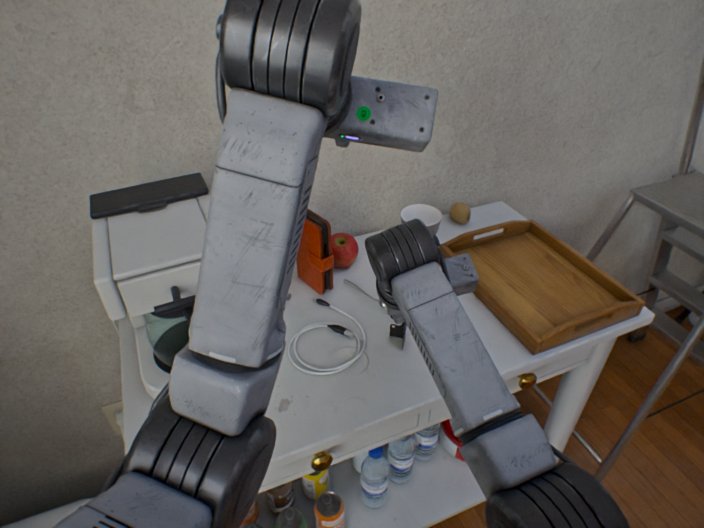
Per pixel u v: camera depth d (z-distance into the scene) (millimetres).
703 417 1532
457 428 454
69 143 748
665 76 1180
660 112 1248
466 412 441
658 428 1505
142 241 616
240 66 263
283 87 269
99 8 665
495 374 453
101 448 1150
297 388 732
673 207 1096
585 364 935
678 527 1262
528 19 940
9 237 792
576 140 1185
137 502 296
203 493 320
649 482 1365
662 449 1447
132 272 567
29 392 980
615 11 1010
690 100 1268
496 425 432
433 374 494
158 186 712
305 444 655
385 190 1043
